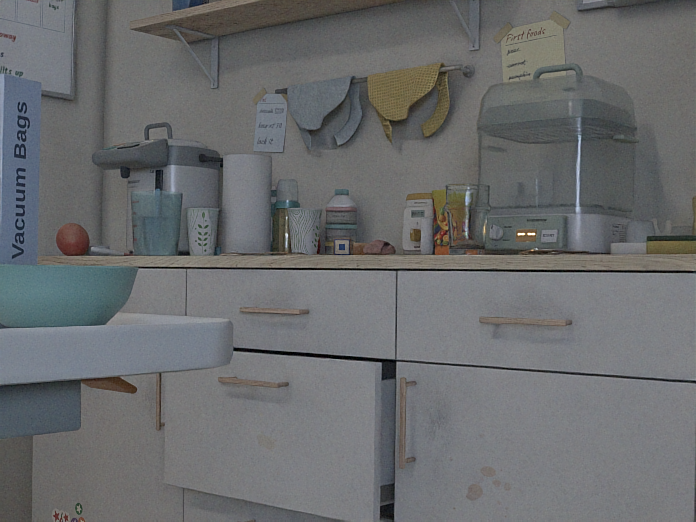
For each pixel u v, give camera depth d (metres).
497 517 1.668
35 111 0.858
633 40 2.039
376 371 1.762
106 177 3.052
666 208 1.990
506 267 1.665
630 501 1.528
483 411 1.689
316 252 2.295
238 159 2.308
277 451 1.895
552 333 1.615
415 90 2.254
